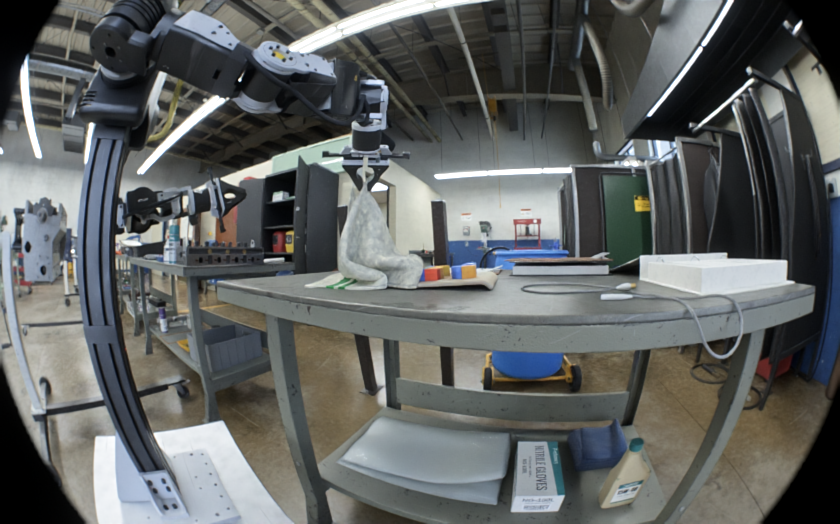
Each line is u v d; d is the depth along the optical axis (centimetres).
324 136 873.0
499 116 723.9
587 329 25.3
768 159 53.1
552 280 58.8
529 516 40.3
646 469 33.2
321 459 87.8
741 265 22.1
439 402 95.3
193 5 217.1
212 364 108.3
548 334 27.0
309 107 30.3
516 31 375.7
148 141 281.9
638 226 255.9
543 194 682.8
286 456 84.7
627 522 26.2
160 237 658.9
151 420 69.6
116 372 17.4
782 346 37.5
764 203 61.4
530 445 63.3
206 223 513.3
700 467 18.8
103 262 18.0
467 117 755.8
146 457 16.0
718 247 122.4
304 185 292.2
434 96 558.3
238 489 26.9
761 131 53.6
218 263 106.6
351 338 267.8
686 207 154.3
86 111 11.0
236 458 35.2
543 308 30.6
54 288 165.8
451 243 765.3
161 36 12.7
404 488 55.4
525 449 61.8
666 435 70.6
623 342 23.6
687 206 152.6
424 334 32.2
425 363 207.5
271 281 56.9
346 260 49.6
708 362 115.8
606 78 215.2
